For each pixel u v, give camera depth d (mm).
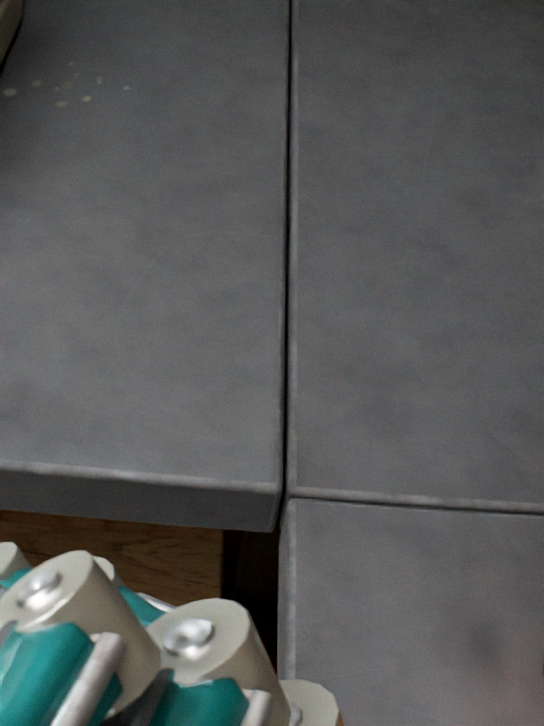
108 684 78
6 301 632
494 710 505
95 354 614
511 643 529
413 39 851
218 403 603
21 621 78
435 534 565
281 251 683
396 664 516
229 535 1506
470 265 694
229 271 666
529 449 606
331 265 679
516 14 896
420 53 839
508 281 689
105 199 695
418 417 612
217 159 731
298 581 539
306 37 835
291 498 576
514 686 514
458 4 894
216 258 672
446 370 636
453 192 737
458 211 725
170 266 664
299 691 101
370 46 837
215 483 571
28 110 744
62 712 72
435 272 686
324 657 514
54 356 610
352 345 640
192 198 704
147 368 612
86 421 585
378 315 657
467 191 739
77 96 759
